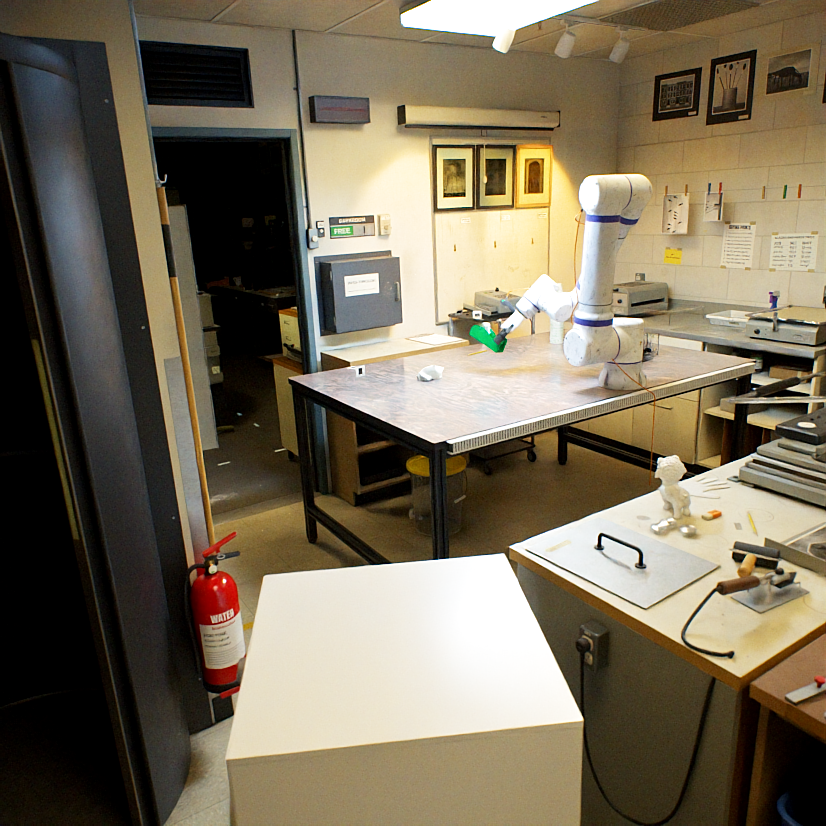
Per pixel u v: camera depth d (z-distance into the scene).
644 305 4.664
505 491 4.251
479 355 3.769
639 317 4.730
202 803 2.099
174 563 2.209
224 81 3.515
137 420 2.047
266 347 8.075
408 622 1.487
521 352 3.793
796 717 1.257
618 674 1.625
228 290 8.305
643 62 4.727
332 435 4.195
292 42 3.621
